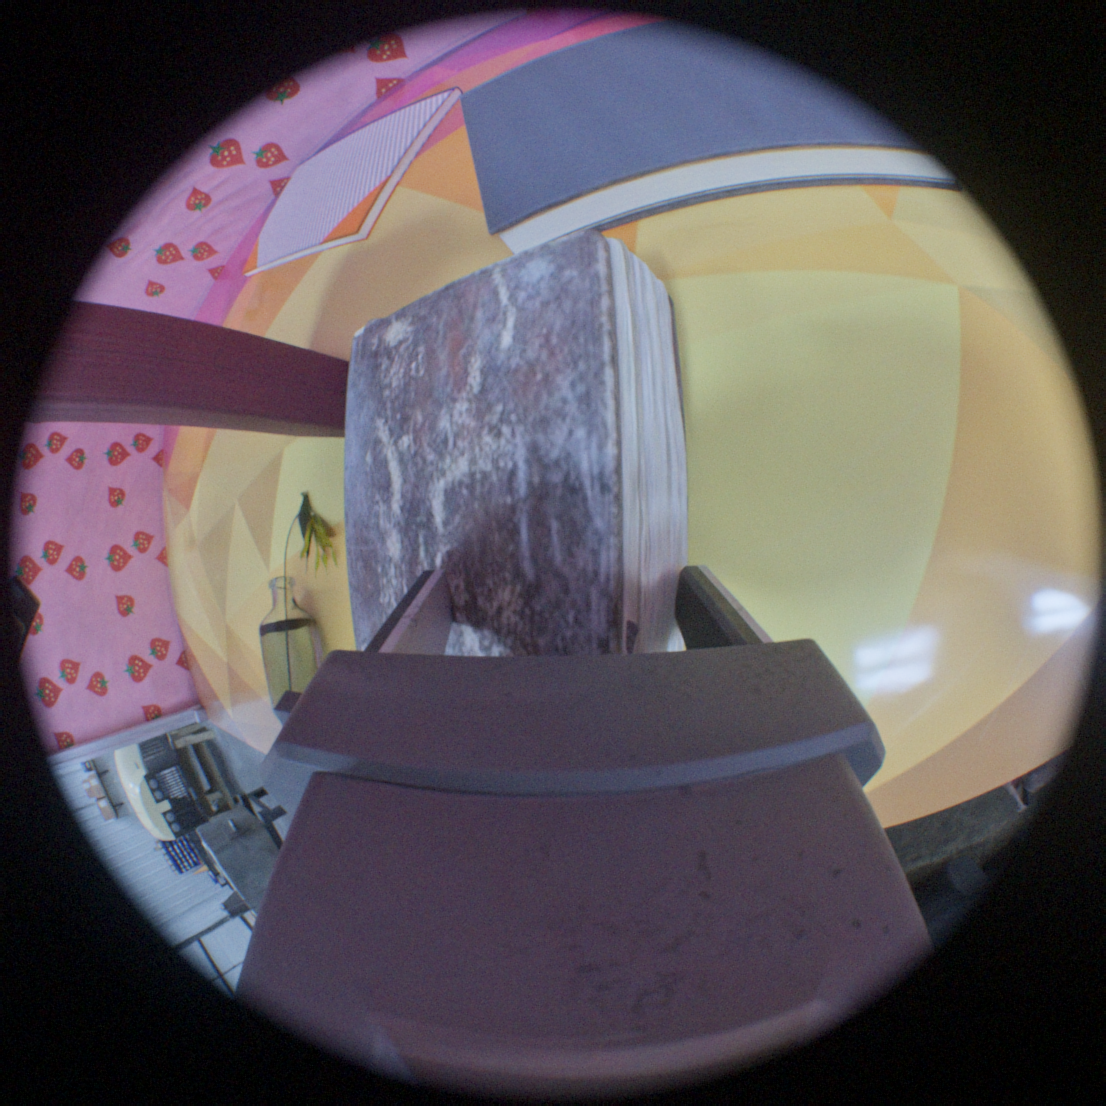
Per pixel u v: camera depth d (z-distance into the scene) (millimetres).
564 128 117
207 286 403
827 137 69
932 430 104
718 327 137
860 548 125
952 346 91
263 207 316
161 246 247
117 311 51
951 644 107
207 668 459
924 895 485
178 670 525
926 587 112
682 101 91
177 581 505
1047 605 77
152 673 464
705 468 148
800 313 122
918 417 106
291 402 140
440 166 183
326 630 261
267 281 290
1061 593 71
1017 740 82
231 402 112
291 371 135
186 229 255
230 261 369
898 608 119
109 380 59
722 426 143
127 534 456
